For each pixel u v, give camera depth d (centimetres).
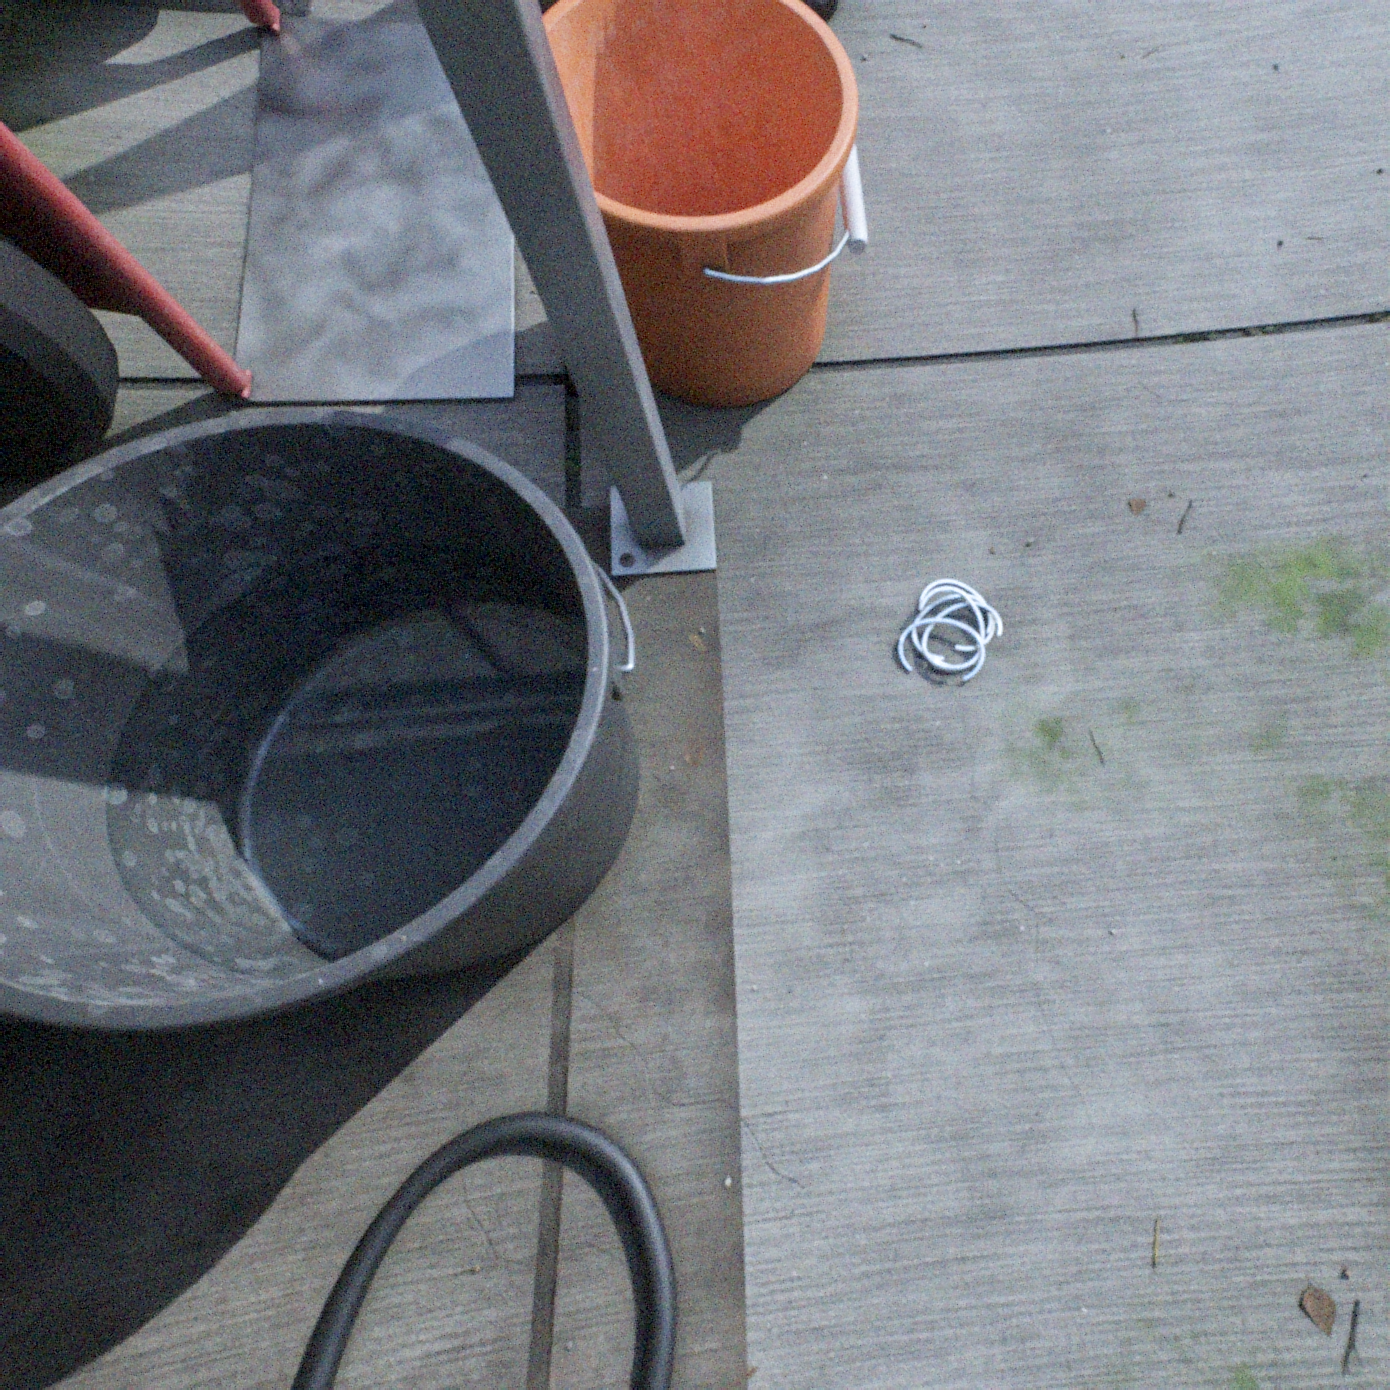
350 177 81.1
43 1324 51.7
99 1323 51.7
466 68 35.9
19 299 57.6
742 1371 51.1
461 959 50.8
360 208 79.9
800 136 69.3
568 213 41.6
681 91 69.5
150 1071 55.7
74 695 48.0
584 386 51.8
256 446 46.9
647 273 61.1
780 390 74.8
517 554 53.3
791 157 71.5
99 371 63.0
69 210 58.3
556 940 58.6
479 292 77.4
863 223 65.6
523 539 50.6
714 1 64.6
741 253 59.3
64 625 46.9
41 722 46.6
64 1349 51.4
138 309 64.3
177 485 47.1
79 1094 55.3
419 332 75.6
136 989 39.3
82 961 40.7
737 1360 51.2
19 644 45.4
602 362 50.2
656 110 70.0
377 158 82.0
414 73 85.7
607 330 48.1
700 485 71.4
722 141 72.8
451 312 76.5
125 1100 55.2
